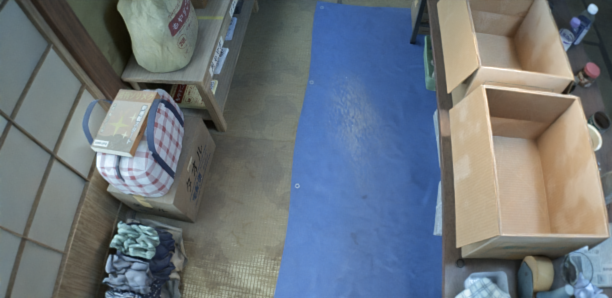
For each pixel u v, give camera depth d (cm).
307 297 144.3
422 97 187.8
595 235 71.6
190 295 145.6
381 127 180.0
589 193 80.5
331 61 200.7
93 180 135.9
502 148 111.0
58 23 104.2
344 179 168.3
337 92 190.8
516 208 101.5
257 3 219.0
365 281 146.2
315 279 147.7
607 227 72.2
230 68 187.7
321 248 153.7
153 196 134.4
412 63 198.4
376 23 213.4
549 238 73.2
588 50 202.3
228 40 197.2
